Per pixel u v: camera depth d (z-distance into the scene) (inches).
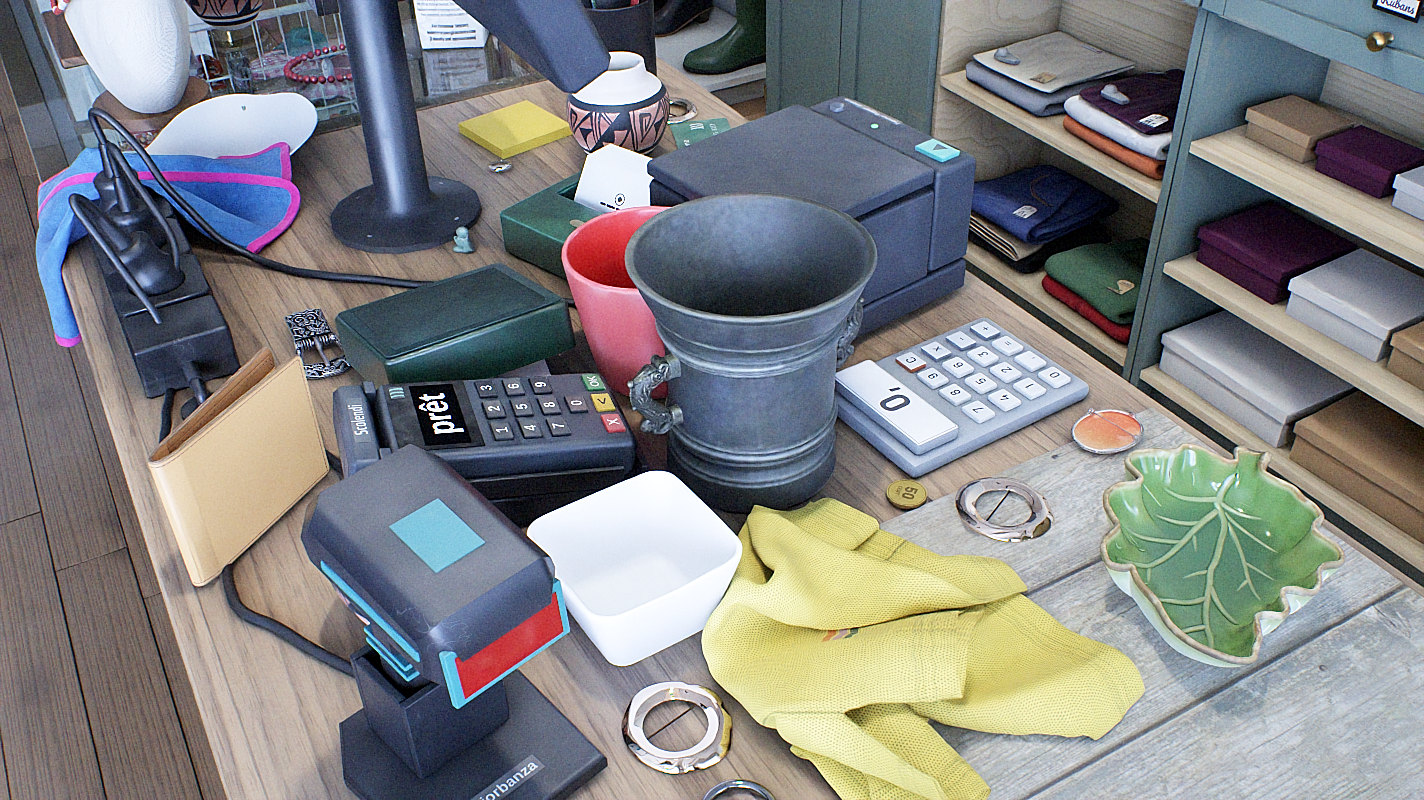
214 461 27.52
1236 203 83.88
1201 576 27.37
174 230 38.25
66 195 41.97
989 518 29.34
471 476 28.68
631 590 27.79
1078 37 99.57
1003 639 26.35
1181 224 82.06
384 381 31.80
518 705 24.89
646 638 25.77
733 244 30.23
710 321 26.09
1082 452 31.30
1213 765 23.88
